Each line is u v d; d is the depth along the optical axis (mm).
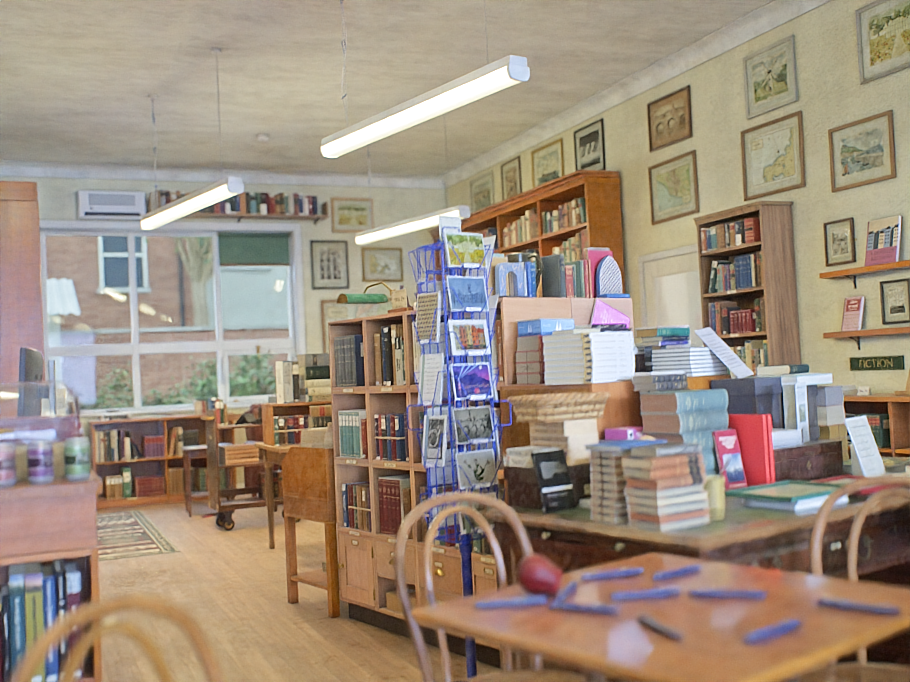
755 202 6661
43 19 6361
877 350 6107
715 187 7476
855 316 6194
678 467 2646
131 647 4689
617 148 8684
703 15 6880
